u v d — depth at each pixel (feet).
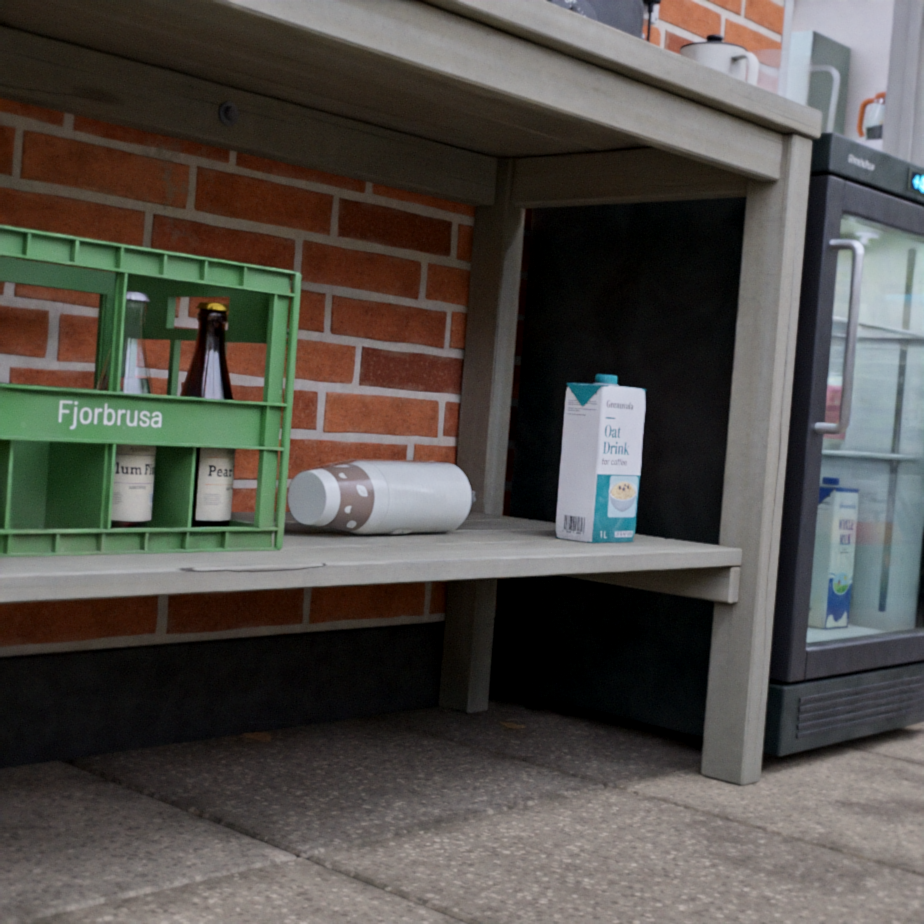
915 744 7.189
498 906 4.372
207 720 6.205
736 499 6.118
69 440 4.059
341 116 6.324
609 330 6.980
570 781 5.942
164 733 6.046
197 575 4.032
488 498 7.100
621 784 5.956
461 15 4.593
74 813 4.997
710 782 6.101
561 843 5.068
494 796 5.622
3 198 5.351
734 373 6.142
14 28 5.175
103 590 3.813
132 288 5.204
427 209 6.974
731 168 5.802
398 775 5.833
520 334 7.521
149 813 5.063
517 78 4.787
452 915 4.292
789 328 6.060
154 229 5.844
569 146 6.666
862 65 20.761
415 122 6.372
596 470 5.778
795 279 6.065
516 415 7.553
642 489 6.823
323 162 6.261
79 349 5.637
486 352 7.098
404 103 5.990
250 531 4.590
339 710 6.764
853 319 6.169
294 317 4.622
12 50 5.168
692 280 6.666
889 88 12.211
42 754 5.631
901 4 12.159
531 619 7.259
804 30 21.410
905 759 6.830
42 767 5.560
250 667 6.356
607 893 4.568
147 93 5.590
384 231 6.765
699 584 6.149
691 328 6.662
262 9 4.004
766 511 6.036
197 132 5.773
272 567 4.227
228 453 4.588
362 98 5.953
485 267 7.118
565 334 7.162
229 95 5.873
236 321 4.797
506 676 7.360
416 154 6.664
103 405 4.163
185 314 5.995
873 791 6.155
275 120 6.054
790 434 6.305
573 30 4.859
